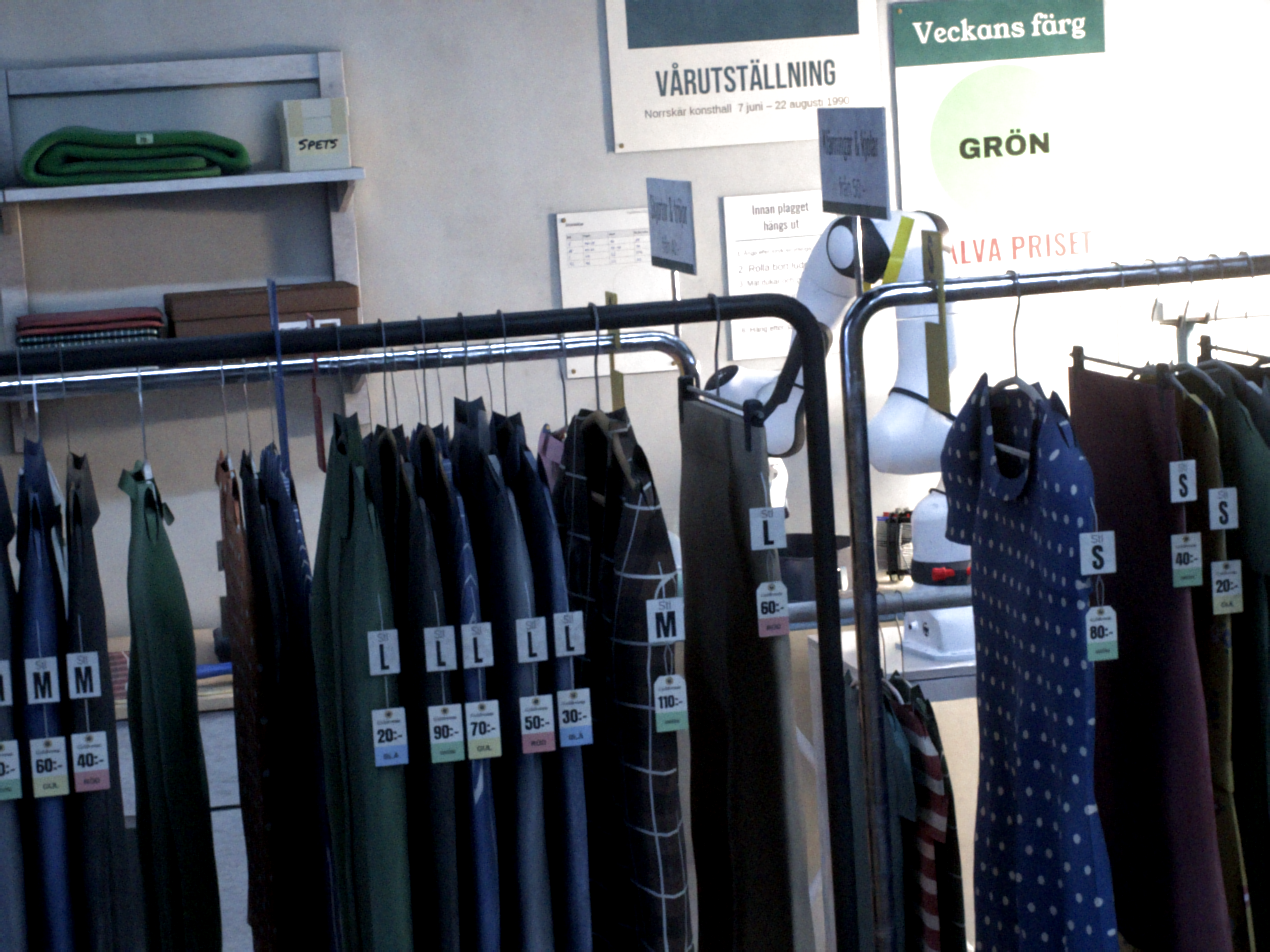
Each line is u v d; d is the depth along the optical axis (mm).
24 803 3013
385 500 3391
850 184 3296
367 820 3026
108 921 2958
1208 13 6026
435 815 2997
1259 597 3234
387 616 2986
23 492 3131
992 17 5944
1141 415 3297
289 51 5713
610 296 3900
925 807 3880
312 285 5652
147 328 5479
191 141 5447
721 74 5859
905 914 4010
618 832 3182
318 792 3660
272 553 3624
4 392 3771
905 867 3983
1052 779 3306
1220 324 6097
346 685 3220
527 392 5859
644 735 3038
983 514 3447
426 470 3332
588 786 3371
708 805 3416
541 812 3015
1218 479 3223
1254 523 3199
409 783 3164
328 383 5788
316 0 5712
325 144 5504
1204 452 3246
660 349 3918
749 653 3175
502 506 3066
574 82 5815
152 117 5680
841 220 5174
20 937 2933
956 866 3863
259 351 3184
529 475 3136
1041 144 5988
